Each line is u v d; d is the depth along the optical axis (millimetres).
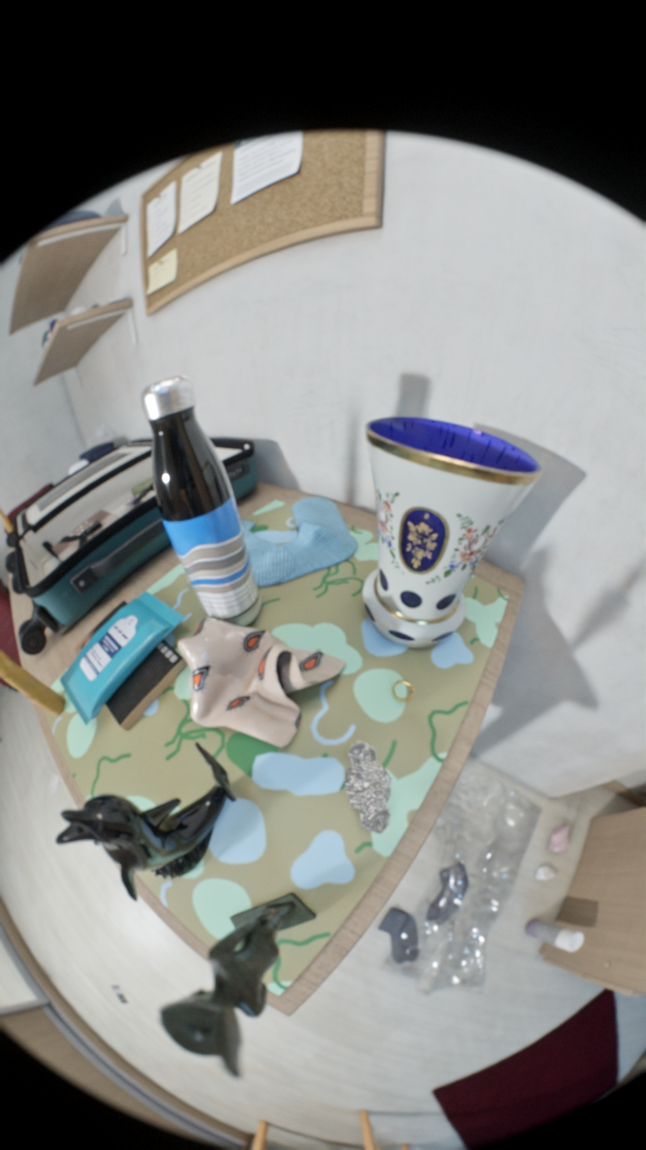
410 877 704
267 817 214
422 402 297
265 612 342
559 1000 316
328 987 475
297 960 141
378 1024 380
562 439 230
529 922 558
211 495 192
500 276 109
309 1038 335
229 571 253
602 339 107
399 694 284
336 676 295
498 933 559
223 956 63
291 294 218
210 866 183
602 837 631
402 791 230
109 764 222
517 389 218
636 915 283
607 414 171
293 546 413
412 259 130
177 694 275
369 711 274
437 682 293
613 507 242
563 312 109
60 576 260
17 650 883
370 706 277
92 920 463
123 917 513
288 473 521
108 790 207
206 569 238
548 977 403
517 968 460
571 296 86
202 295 234
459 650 317
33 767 752
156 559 412
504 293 127
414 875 707
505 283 115
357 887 182
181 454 158
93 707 226
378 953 554
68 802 713
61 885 502
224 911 161
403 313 202
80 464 590
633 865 421
